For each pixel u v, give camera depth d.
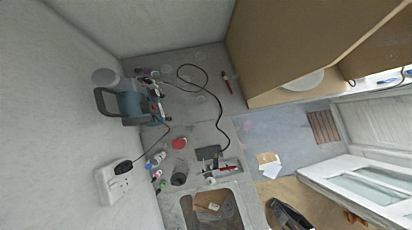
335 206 1.321
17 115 0.179
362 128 1.241
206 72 0.519
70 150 0.233
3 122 0.164
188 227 0.481
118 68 0.504
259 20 0.288
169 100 0.510
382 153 1.110
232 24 0.415
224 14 0.398
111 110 0.382
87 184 0.244
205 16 0.392
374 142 1.186
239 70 0.472
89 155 0.267
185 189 0.477
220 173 0.480
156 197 0.476
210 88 0.513
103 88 0.219
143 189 0.414
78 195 0.223
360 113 1.220
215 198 0.624
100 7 0.306
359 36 0.142
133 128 0.472
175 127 0.500
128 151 0.400
